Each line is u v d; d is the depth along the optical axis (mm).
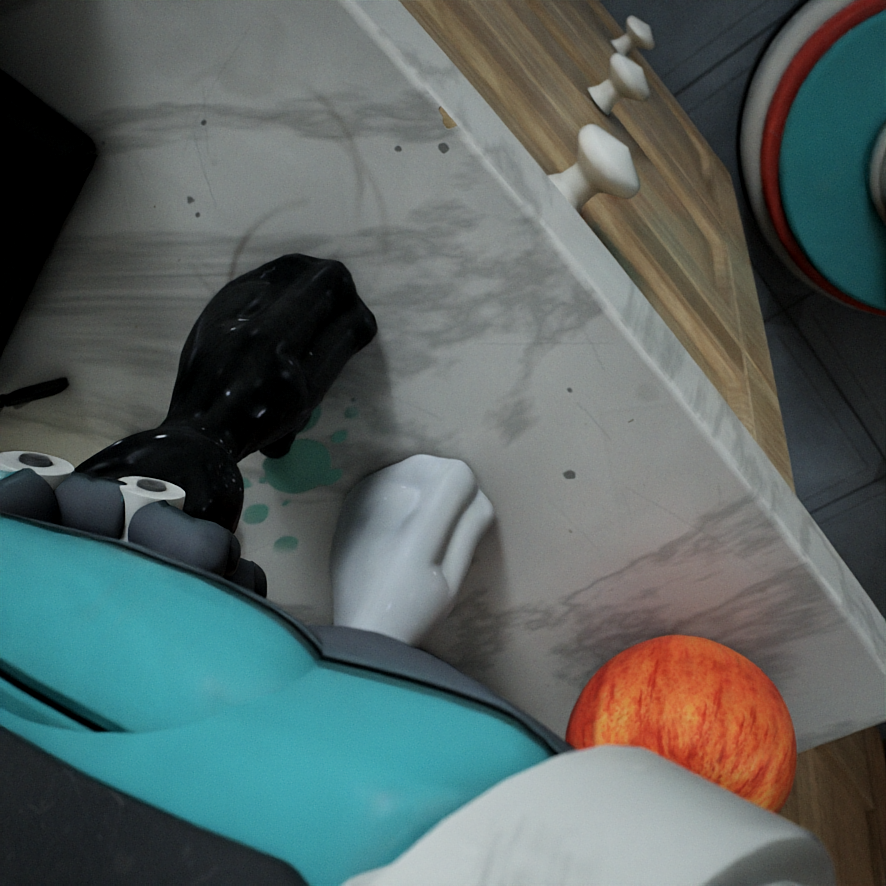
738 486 253
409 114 208
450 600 241
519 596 295
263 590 105
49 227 230
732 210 759
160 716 54
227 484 174
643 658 269
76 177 221
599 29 715
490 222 221
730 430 261
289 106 212
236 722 53
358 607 227
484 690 58
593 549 277
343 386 259
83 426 288
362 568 234
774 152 850
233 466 178
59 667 57
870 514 1223
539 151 391
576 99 496
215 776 52
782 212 884
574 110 459
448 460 264
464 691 57
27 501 87
